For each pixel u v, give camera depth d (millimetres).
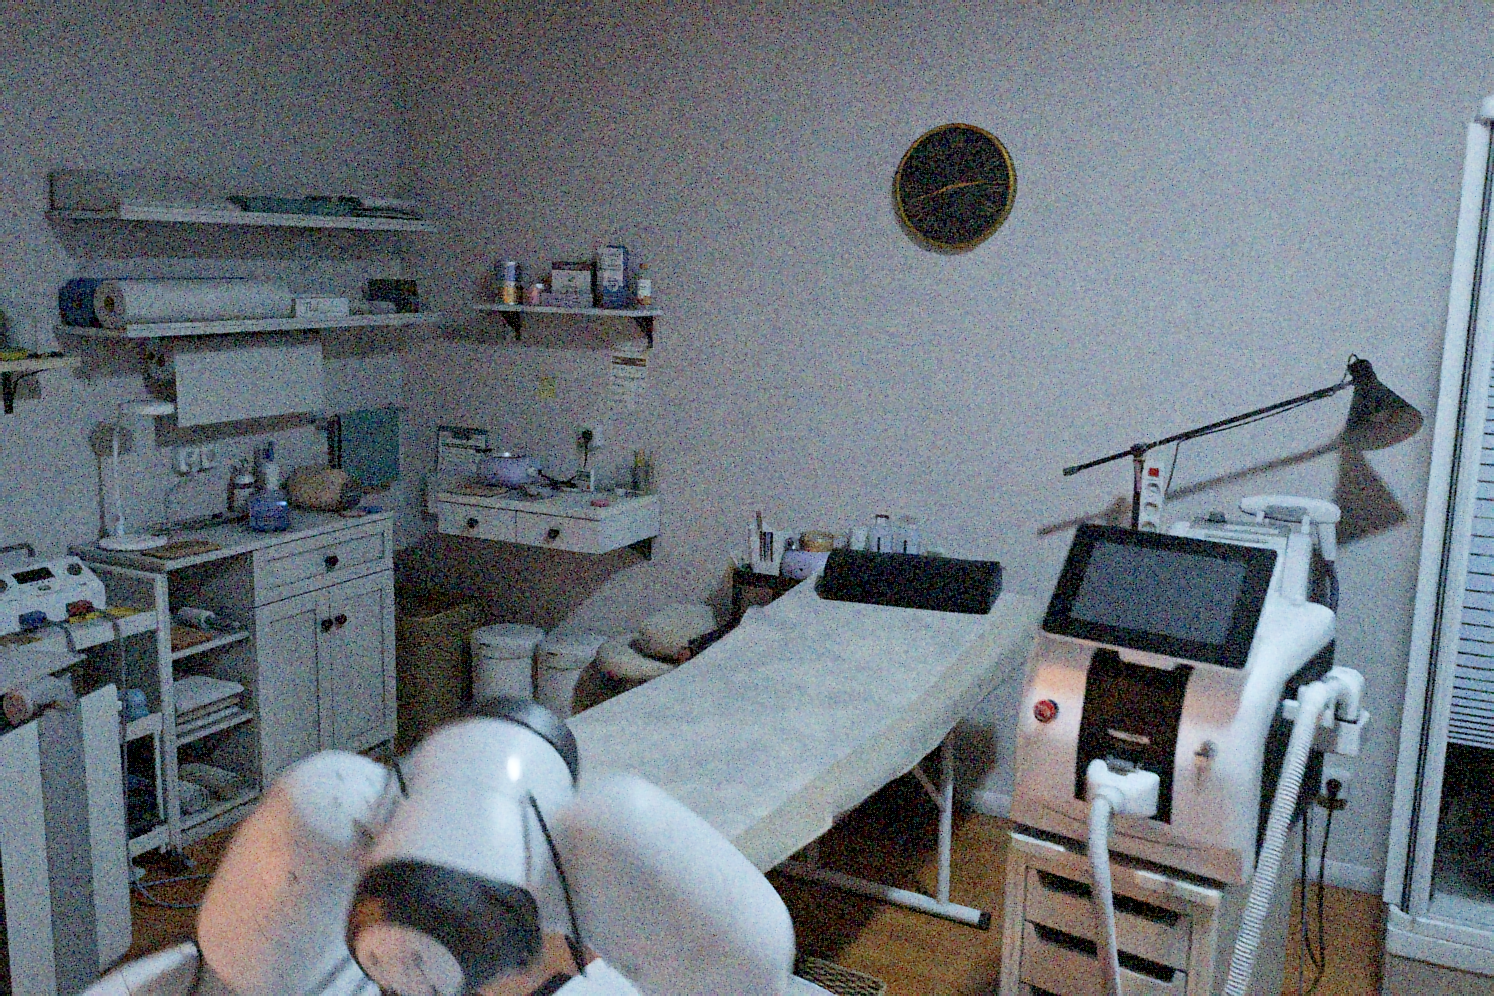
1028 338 3906
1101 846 1979
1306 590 3243
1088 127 3744
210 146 4086
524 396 4731
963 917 3459
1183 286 3694
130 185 3677
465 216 4731
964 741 4180
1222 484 3724
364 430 4680
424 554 5041
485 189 4677
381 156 4756
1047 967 2250
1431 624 2877
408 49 4735
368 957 799
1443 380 2804
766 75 4149
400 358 4948
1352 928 3501
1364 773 3669
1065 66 3748
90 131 3716
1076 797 2180
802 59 4089
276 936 894
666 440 4499
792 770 2542
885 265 4067
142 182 3753
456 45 4643
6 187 3512
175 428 4070
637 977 843
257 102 4232
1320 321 3553
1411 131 3395
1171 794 2083
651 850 825
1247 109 3557
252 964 917
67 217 3577
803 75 4095
